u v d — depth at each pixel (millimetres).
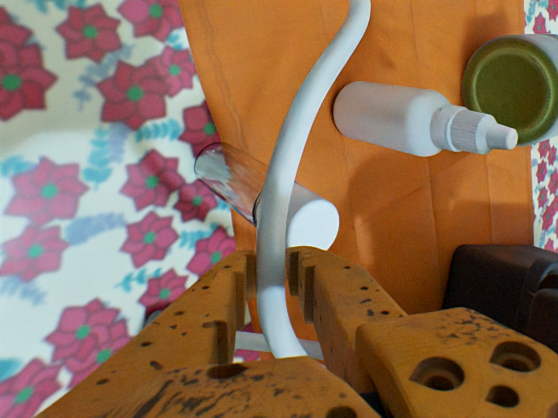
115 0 172
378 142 228
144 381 67
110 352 182
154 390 51
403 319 67
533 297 258
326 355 95
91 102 170
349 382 77
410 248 307
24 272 160
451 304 326
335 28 244
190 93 195
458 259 331
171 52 188
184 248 200
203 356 74
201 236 205
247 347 214
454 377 53
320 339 101
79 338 174
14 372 162
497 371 52
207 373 53
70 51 164
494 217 379
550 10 415
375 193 278
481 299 311
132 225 184
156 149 188
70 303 171
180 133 194
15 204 157
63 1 161
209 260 208
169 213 194
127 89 178
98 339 179
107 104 174
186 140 196
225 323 85
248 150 213
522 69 295
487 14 344
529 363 56
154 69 184
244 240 219
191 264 203
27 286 161
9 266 157
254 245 223
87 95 169
